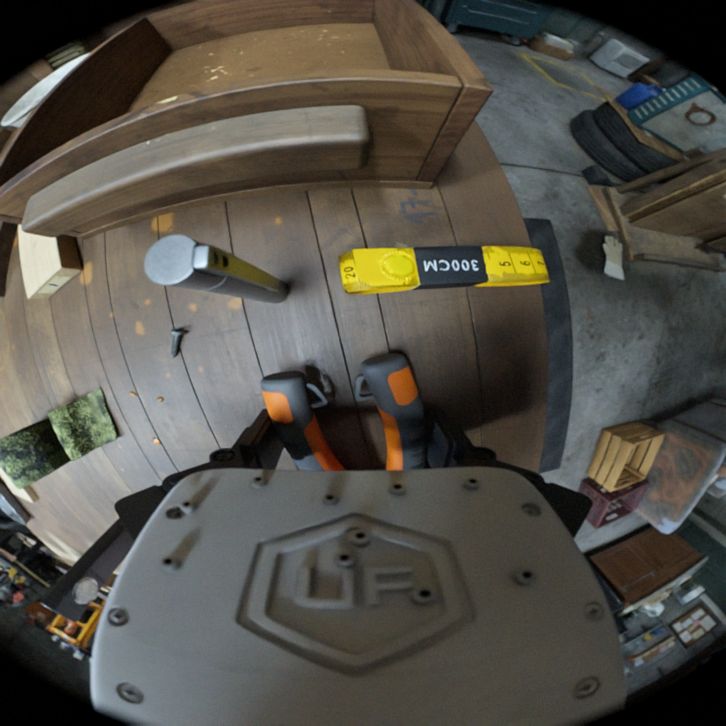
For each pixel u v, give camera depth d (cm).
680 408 115.8
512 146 76.6
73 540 20.4
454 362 14.1
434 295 13.2
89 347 13.4
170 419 14.8
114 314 12.9
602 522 107.9
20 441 10.4
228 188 10.0
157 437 15.2
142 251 12.0
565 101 59.8
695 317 98.8
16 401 14.4
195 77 6.7
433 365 14.1
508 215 11.9
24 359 13.4
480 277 10.9
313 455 12.6
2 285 11.1
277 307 13.2
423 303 13.3
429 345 13.9
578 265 93.2
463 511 5.4
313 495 6.1
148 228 11.6
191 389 14.3
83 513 18.0
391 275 10.4
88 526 18.8
